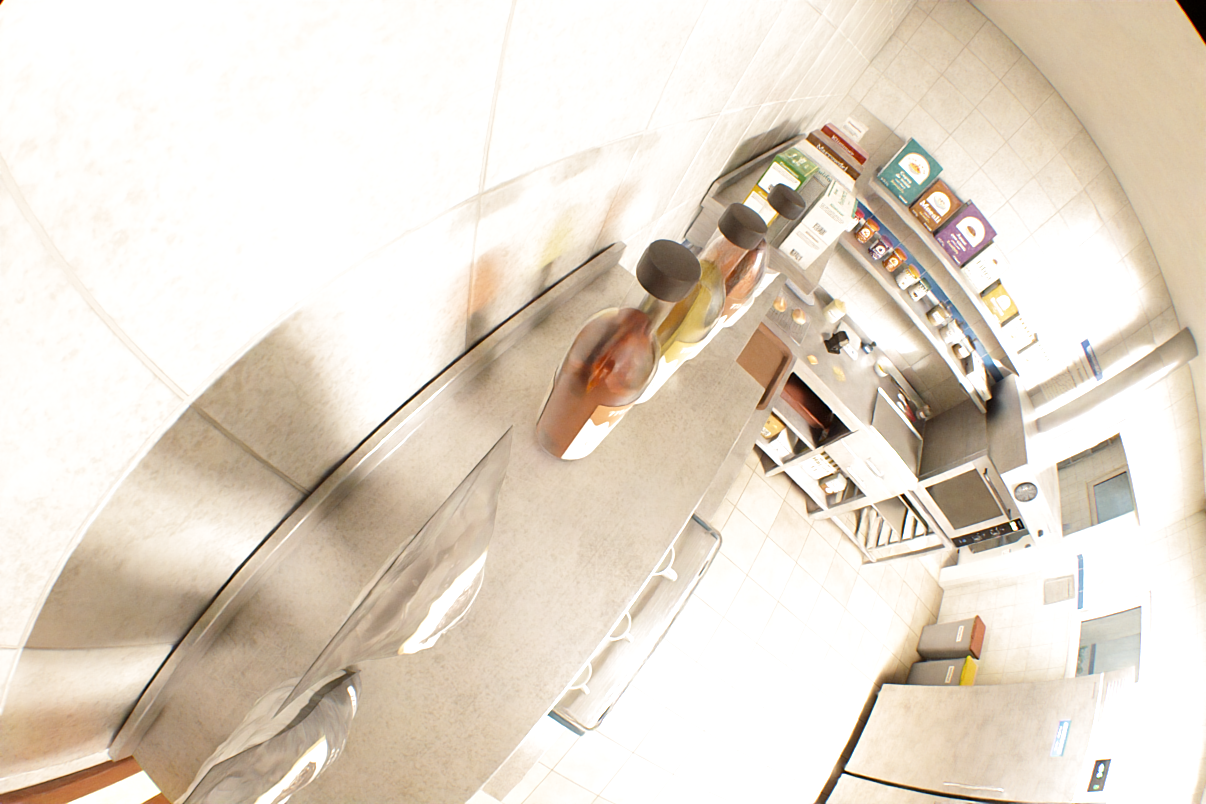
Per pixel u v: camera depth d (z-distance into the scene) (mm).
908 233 1487
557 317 472
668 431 455
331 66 87
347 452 314
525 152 223
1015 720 969
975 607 2265
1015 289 1211
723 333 990
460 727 281
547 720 938
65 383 61
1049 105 549
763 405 1559
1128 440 916
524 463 393
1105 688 539
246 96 70
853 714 2041
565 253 409
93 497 90
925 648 2305
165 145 57
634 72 227
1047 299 1089
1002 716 1068
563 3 132
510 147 208
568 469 404
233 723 208
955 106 908
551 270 414
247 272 124
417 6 89
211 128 68
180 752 166
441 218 213
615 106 251
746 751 1795
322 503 295
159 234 75
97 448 86
